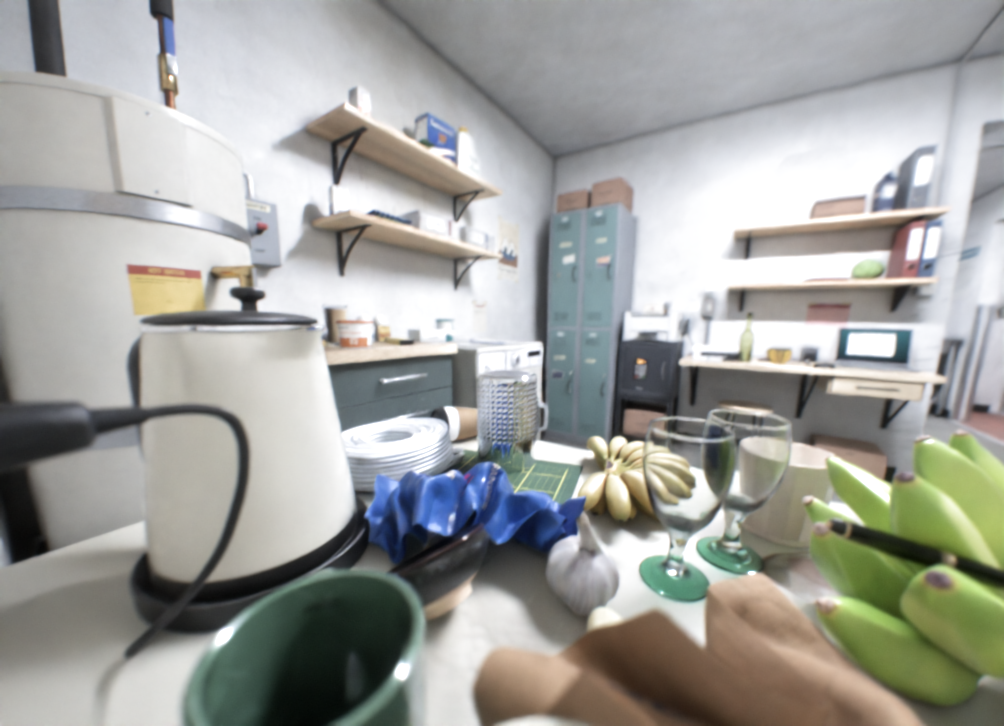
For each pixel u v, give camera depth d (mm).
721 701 115
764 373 2462
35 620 239
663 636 121
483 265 2381
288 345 258
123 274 660
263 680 150
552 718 108
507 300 2672
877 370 1849
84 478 681
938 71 1808
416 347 1309
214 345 233
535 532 302
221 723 127
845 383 1833
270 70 1218
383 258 1714
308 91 1335
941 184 1874
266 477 252
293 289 1380
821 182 2146
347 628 174
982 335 3472
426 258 1948
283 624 157
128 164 637
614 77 2022
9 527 845
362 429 527
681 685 124
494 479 357
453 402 1615
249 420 244
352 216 1282
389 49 1603
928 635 170
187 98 1043
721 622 169
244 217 897
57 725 175
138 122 640
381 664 177
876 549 186
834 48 1736
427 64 1796
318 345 284
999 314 3890
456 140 1805
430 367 1422
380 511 366
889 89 1921
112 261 648
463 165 1832
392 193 1714
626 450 487
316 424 282
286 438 261
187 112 1048
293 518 265
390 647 173
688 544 345
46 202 589
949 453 226
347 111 1218
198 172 740
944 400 3867
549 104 2292
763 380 2472
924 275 1803
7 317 620
